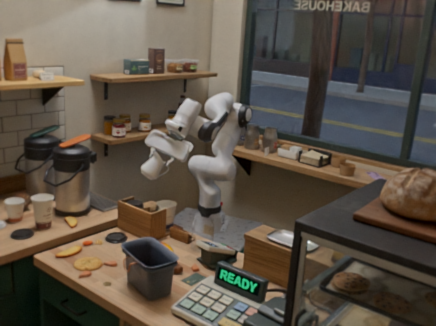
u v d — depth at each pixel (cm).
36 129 254.7
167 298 165.1
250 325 135.3
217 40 340.9
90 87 274.7
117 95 290.7
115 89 288.6
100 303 164.8
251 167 342.1
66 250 190.7
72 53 261.0
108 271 179.9
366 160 288.6
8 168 247.4
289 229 331.4
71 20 256.1
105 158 294.4
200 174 247.8
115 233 209.0
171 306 160.6
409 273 97.9
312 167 285.3
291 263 115.4
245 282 157.7
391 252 99.6
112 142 271.3
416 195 109.8
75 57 262.9
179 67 304.5
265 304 142.7
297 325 113.7
